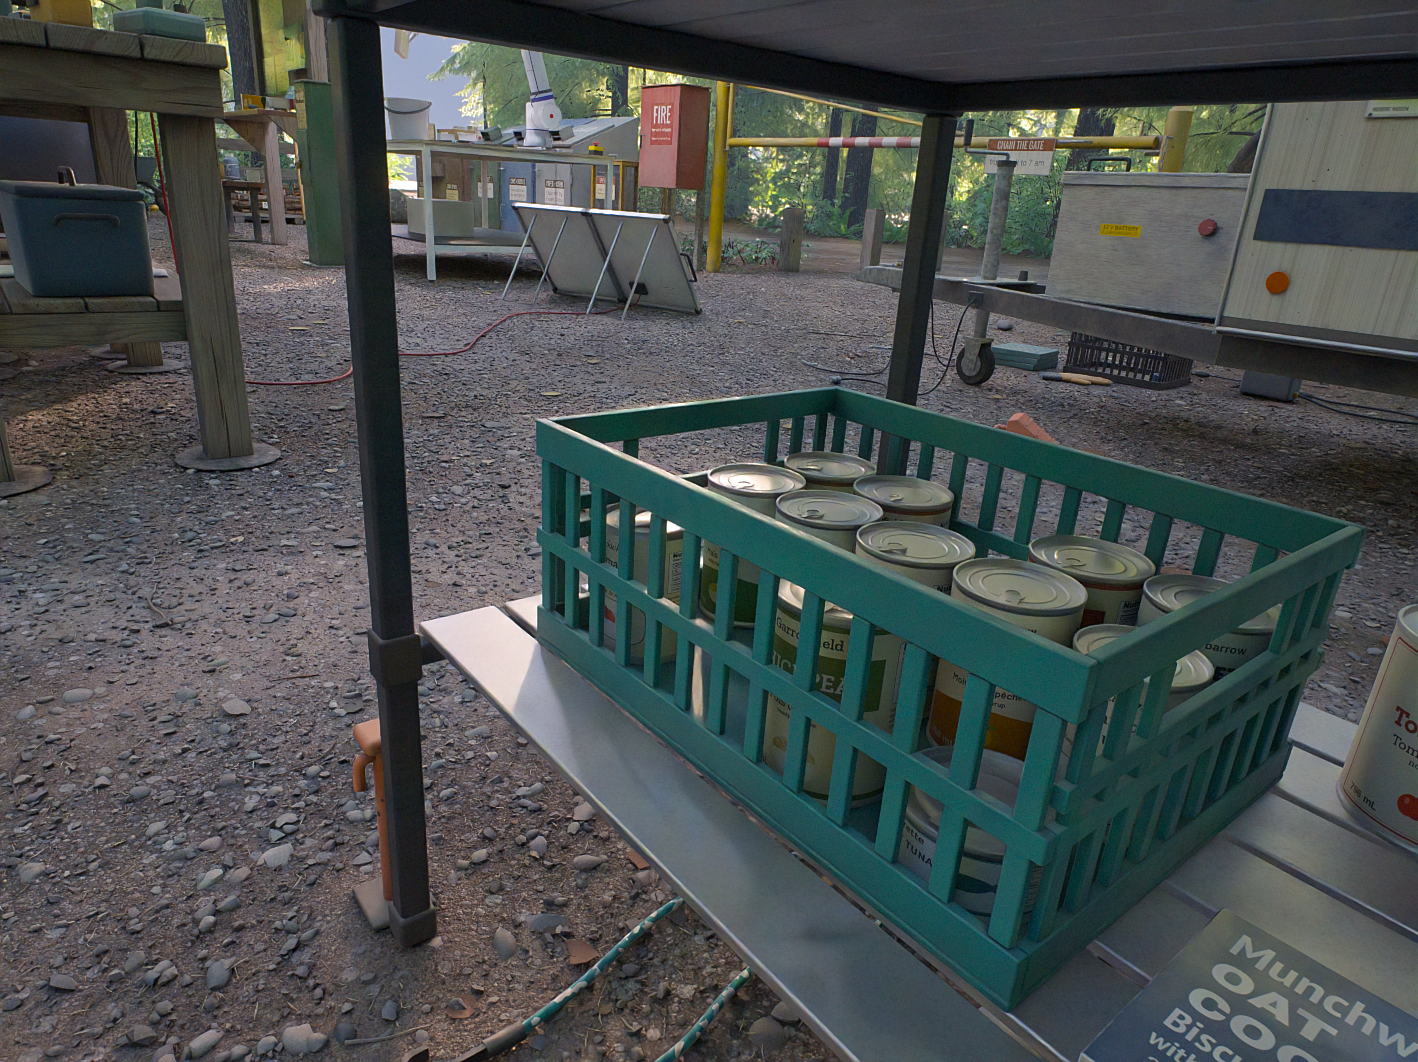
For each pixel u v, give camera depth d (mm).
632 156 8043
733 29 626
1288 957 365
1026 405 3084
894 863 431
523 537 1654
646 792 518
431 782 965
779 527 449
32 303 1722
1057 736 347
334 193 5792
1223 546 1851
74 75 1574
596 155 5857
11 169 2580
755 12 567
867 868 441
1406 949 441
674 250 4531
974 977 401
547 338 3778
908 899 423
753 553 466
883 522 625
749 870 464
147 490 1762
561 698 607
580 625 695
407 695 680
